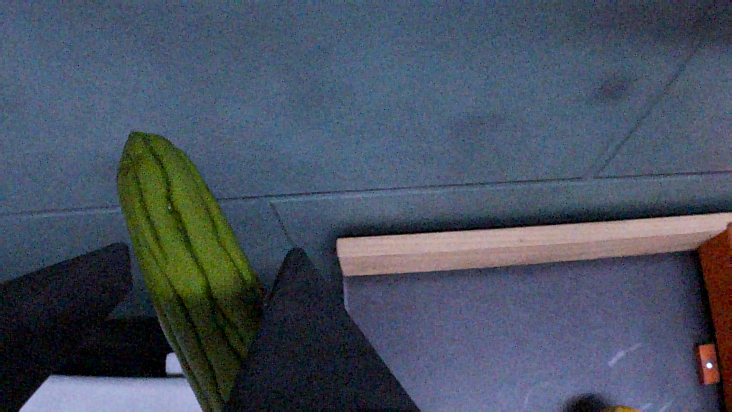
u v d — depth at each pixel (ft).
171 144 0.602
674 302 1.575
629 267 1.629
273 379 0.270
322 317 0.361
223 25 0.691
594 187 1.296
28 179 1.087
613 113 0.951
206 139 0.983
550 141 1.054
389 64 0.797
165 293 0.498
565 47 0.763
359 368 0.286
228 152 1.037
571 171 1.198
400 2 0.669
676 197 1.393
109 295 0.501
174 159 0.576
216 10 0.662
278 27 0.704
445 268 1.623
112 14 0.645
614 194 1.348
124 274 0.539
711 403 1.442
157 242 0.519
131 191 0.547
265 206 1.314
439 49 0.766
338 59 0.780
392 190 1.258
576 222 1.552
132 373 4.290
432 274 1.652
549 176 1.220
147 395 1.569
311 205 1.322
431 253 1.458
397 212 1.397
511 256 1.536
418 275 1.653
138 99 0.840
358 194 1.271
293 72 0.804
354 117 0.940
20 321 0.349
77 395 1.571
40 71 0.738
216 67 0.778
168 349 4.074
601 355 1.529
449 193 1.291
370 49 0.761
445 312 1.605
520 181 1.241
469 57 0.786
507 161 1.135
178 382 1.592
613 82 0.852
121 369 4.304
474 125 0.983
